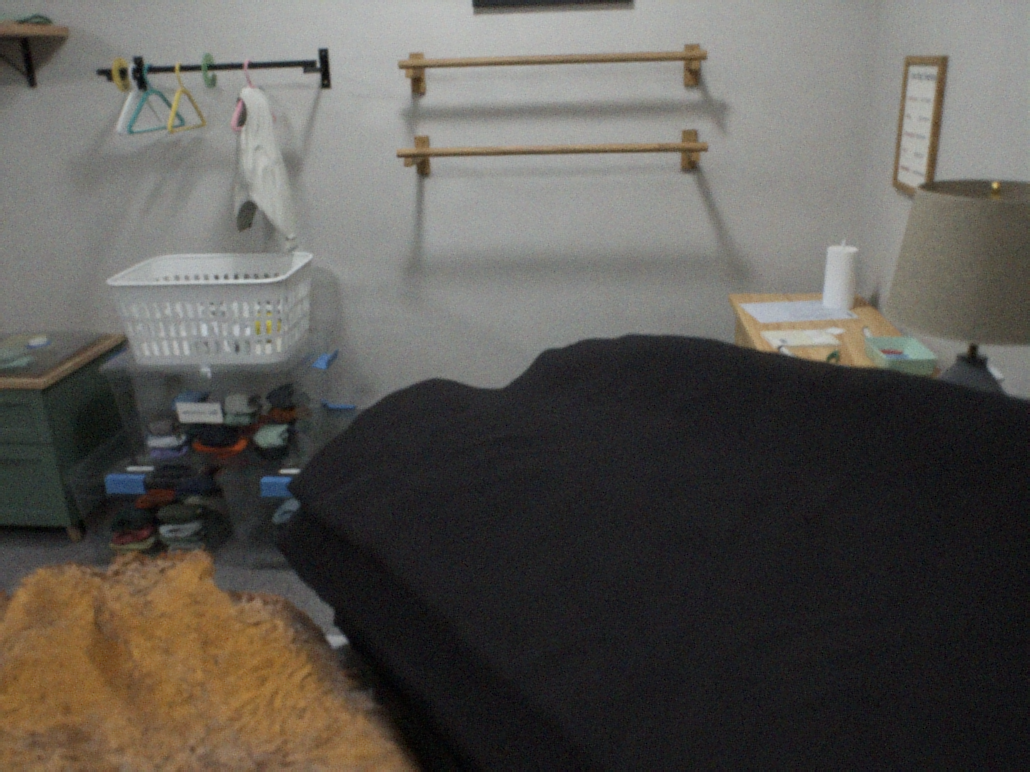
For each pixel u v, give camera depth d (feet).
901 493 2.439
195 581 3.589
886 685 1.877
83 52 8.236
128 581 3.710
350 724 2.741
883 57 7.415
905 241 4.209
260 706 3.040
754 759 1.865
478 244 8.512
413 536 2.852
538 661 2.304
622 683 2.134
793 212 8.134
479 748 2.382
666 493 2.645
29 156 8.626
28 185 8.729
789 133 7.903
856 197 8.035
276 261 8.211
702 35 7.695
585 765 2.174
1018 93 4.981
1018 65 4.976
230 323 7.354
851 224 8.121
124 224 8.774
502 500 2.808
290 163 8.414
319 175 8.428
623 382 3.464
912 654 1.931
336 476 3.341
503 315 8.730
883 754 1.767
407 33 7.918
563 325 8.707
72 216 8.796
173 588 3.586
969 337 3.929
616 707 2.095
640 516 2.544
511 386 3.990
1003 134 5.177
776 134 7.917
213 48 8.116
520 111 8.058
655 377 3.343
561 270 8.523
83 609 3.784
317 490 3.344
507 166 8.236
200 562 3.788
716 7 7.608
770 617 2.127
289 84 8.165
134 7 8.055
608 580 2.384
